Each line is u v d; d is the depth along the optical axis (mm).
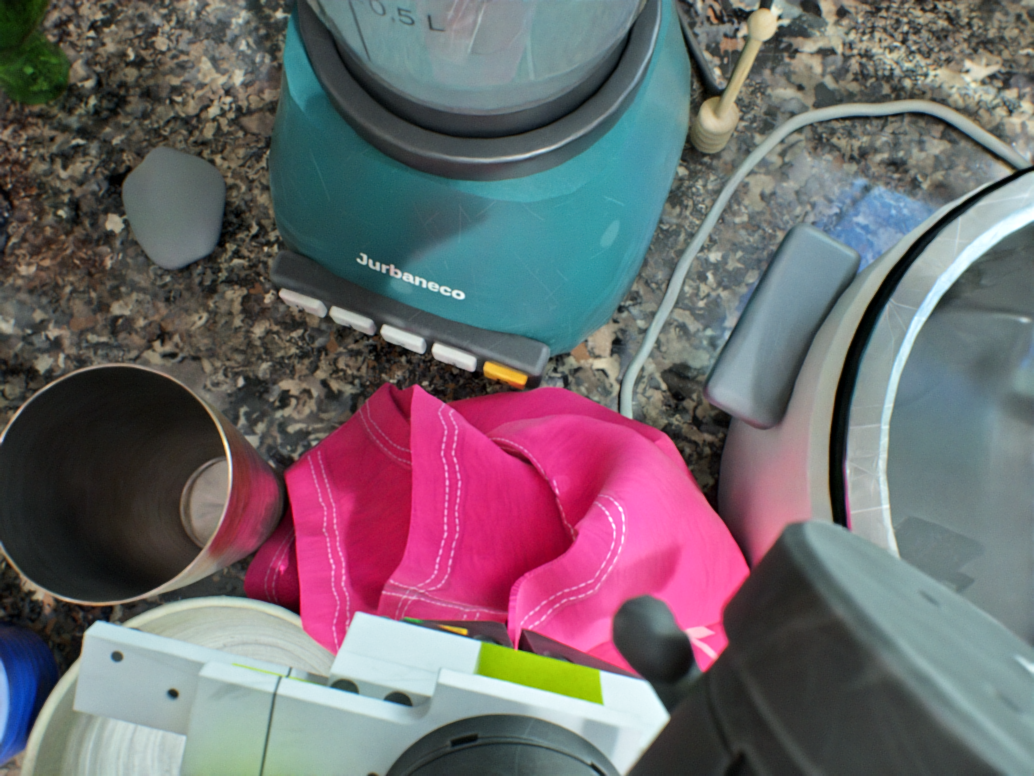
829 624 74
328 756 193
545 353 409
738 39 506
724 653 92
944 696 65
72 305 470
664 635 98
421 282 390
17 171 482
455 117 309
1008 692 78
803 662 74
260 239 479
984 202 301
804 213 489
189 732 192
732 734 81
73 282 472
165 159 469
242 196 483
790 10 510
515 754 176
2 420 459
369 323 418
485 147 320
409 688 201
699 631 386
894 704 67
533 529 371
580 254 370
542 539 371
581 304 399
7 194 480
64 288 472
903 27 510
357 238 380
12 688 368
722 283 481
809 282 345
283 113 361
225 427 319
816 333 342
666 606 106
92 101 490
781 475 332
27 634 414
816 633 74
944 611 96
